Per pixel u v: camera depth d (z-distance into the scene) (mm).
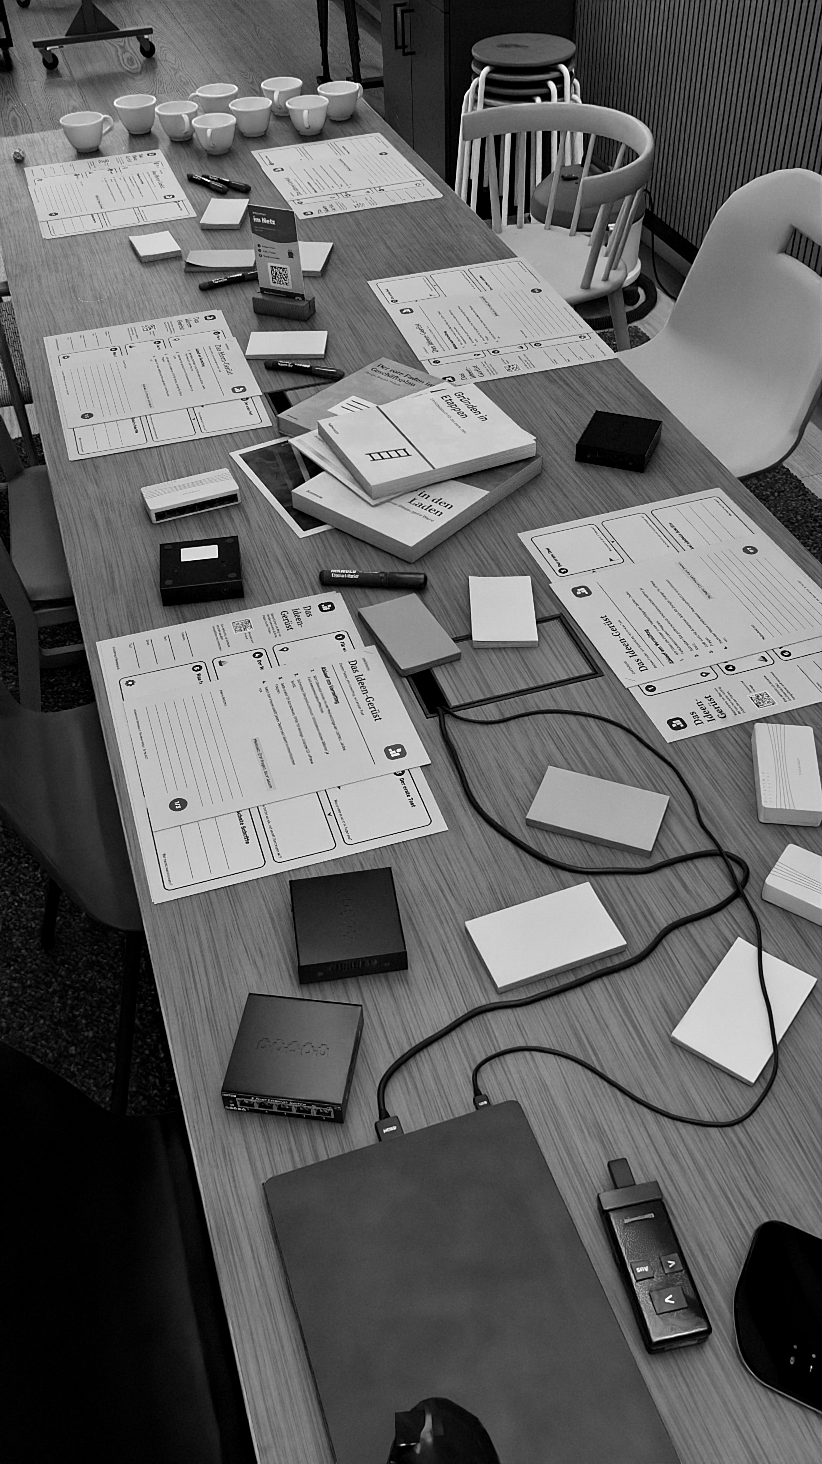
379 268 2248
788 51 2991
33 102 5490
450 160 4167
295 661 1443
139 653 1463
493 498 1661
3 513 3040
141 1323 1171
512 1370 852
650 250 4111
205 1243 1242
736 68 3213
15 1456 891
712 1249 929
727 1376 864
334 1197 946
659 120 3644
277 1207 942
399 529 1587
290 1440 843
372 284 2196
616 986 1102
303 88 5516
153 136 2817
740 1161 979
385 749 1330
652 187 3776
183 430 1842
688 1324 869
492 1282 896
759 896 1171
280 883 1201
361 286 2194
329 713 1374
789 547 1579
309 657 1448
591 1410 832
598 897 1176
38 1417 963
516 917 1147
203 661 1449
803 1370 856
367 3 6402
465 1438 792
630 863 1206
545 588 1532
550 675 1412
